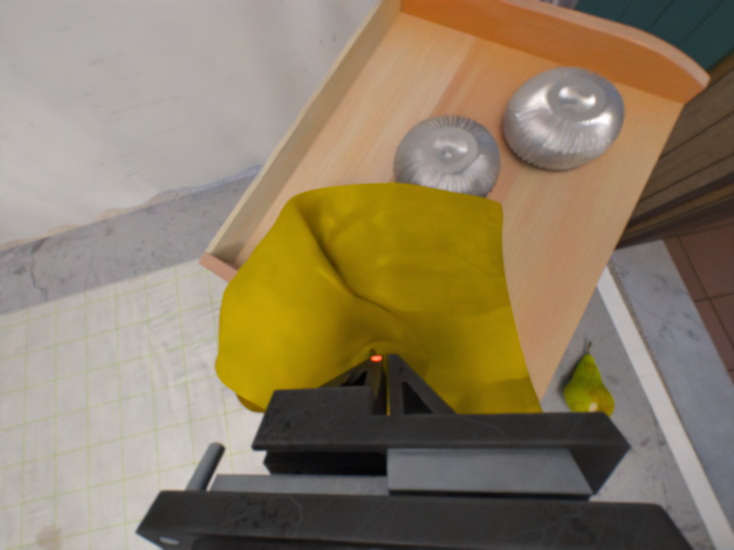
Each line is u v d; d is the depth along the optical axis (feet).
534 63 0.818
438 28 0.884
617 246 3.829
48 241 1.867
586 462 0.192
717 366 3.527
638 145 0.732
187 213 1.780
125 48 0.994
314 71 1.260
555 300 0.679
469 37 0.863
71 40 0.934
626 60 0.723
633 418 1.273
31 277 1.825
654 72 0.714
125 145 1.413
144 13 0.928
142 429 1.531
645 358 1.324
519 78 0.814
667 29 2.658
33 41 0.916
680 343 3.626
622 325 1.363
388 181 0.796
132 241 1.787
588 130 0.636
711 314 3.657
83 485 1.508
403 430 0.206
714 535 1.165
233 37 1.047
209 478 0.219
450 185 0.650
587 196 0.721
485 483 0.175
